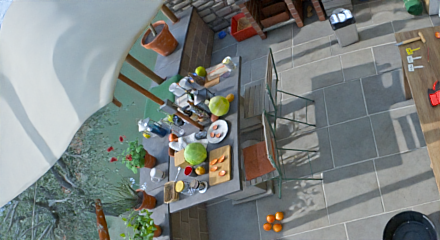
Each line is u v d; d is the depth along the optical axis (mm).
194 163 1645
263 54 2776
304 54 2759
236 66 1896
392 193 2466
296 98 2652
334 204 2451
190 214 2185
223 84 1866
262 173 1980
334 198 2461
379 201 2454
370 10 2874
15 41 323
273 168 1984
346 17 2412
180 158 1639
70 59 389
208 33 2728
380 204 2449
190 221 2171
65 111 426
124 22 520
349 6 2757
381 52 2746
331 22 2409
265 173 1989
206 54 2687
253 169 1970
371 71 2701
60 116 441
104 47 440
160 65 2176
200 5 2394
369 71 2701
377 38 2784
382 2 2896
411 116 2601
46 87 394
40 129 484
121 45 471
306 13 2884
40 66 370
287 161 2528
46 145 514
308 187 2481
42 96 415
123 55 463
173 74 2142
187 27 2269
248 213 2440
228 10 2641
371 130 2577
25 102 437
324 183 2487
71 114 428
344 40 2671
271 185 2439
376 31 2805
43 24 347
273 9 2689
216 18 2681
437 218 2427
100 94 423
